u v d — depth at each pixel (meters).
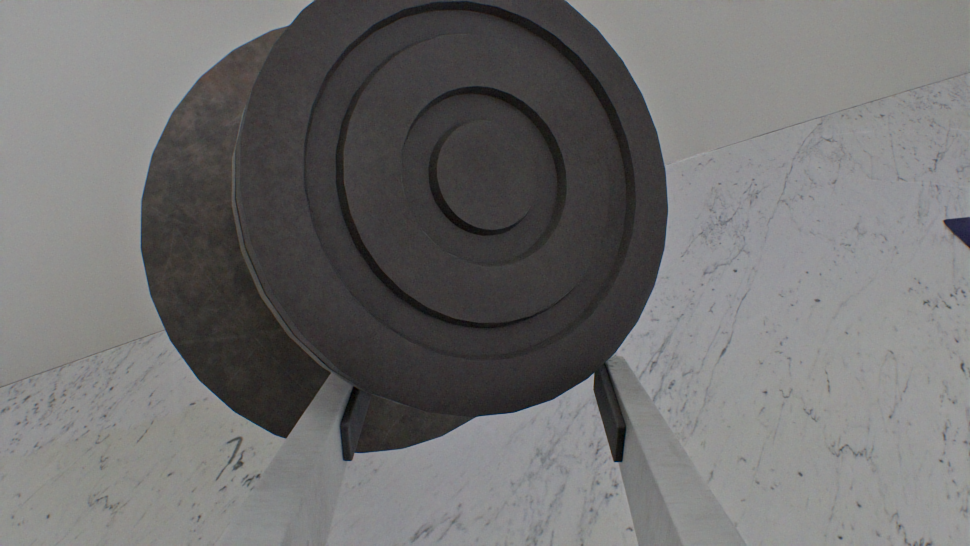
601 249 0.164
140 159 0.363
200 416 0.363
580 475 0.320
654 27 0.479
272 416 0.205
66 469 0.334
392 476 0.326
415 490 0.319
